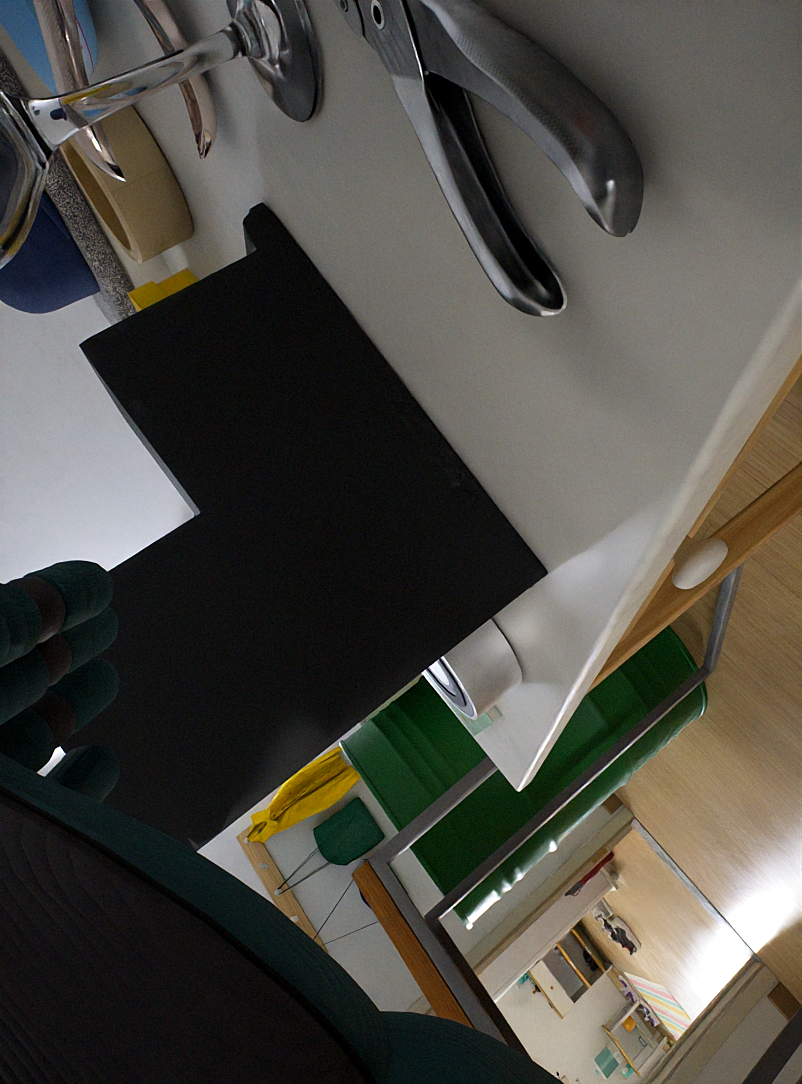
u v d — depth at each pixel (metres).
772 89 0.115
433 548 0.305
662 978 5.010
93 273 0.632
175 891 0.056
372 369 0.320
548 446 0.244
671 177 0.139
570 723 1.698
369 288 0.292
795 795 1.776
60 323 1.798
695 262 0.147
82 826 0.062
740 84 0.118
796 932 2.336
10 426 1.918
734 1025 2.733
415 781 1.639
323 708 0.281
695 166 0.133
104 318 1.867
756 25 0.112
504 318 0.219
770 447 1.146
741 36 0.115
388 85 0.199
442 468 0.315
